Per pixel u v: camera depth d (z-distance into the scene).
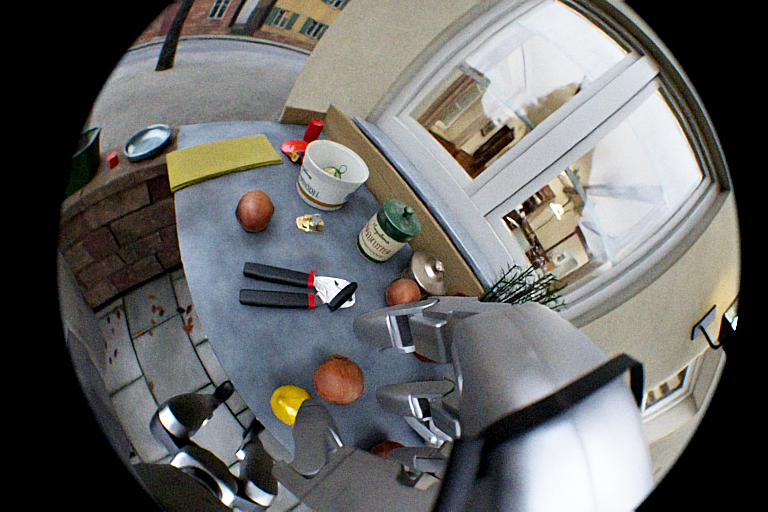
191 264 0.198
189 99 0.904
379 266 0.471
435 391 0.101
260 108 1.704
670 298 0.187
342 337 0.323
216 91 1.259
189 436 0.120
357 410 0.263
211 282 0.214
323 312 0.325
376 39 0.471
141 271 0.390
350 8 0.418
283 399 0.160
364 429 0.248
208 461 0.099
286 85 2.480
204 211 0.242
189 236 0.208
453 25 0.332
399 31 0.415
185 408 0.161
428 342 0.082
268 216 0.286
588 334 0.429
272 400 0.163
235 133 0.356
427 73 0.513
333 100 0.698
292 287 0.310
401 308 0.105
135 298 0.358
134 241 0.298
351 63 0.575
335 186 0.383
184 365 0.470
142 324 0.354
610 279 0.416
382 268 0.474
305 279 0.313
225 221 0.269
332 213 0.459
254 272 0.258
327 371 0.223
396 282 0.402
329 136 0.629
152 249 0.418
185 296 0.625
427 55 0.458
